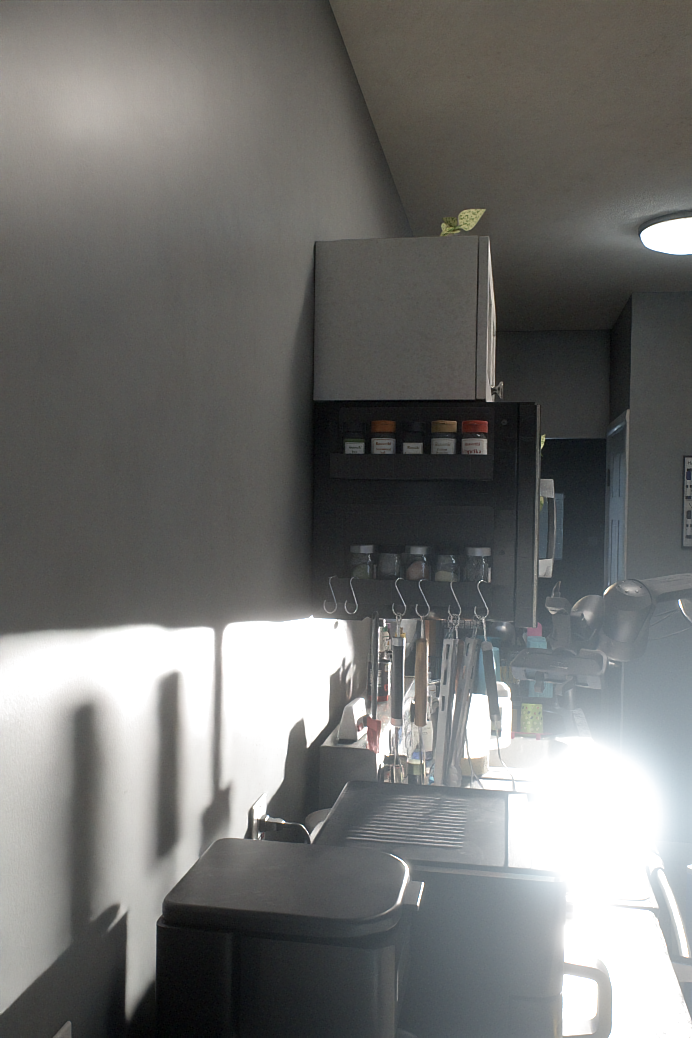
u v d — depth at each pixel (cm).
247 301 131.6
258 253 136.8
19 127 70.6
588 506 1185.4
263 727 144.7
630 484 429.3
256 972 87.8
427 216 320.1
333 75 189.5
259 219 137.0
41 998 76.5
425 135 249.9
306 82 165.6
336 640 204.6
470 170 275.5
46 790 76.7
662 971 143.4
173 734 105.7
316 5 172.5
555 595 189.9
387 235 273.4
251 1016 88.0
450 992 104.7
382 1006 86.4
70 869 81.2
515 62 208.0
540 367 524.2
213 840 120.9
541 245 353.4
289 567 159.7
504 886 103.5
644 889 173.9
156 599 99.8
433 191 294.5
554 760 284.0
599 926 158.5
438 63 209.1
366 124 231.8
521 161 267.7
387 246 172.3
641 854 223.7
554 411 523.2
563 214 315.6
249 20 130.0
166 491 102.1
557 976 103.5
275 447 148.7
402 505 171.7
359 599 165.2
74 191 79.6
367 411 172.6
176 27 102.5
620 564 457.2
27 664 73.3
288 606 159.5
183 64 104.8
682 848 426.3
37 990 75.8
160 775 101.9
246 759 135.5
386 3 184.3
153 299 97.4
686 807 426.8
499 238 345.1
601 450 1181.7
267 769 147.6
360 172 224.3
